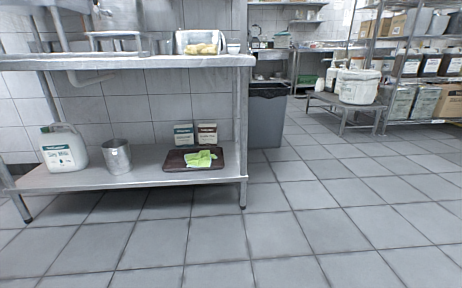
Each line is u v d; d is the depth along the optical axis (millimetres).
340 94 2341
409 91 2182
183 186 1516
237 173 1216
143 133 1633
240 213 1260
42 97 1473
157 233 1131
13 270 951
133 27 1056
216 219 1218
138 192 1459
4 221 1227
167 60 889
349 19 4455
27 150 1618
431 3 2291
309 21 4143
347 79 2203
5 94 1447
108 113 1552
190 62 899
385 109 2304
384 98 2309
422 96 2218
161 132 1641
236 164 1310
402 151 1970
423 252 1005
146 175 1210
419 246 1035
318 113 3140
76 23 1314
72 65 869
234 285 877
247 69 961
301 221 1195
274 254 1006
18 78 1414
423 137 2263
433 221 1181
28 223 1208
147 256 1006
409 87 2221
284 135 2371
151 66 893
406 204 1311
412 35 1923
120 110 1549
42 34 1324
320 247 1038
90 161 1372
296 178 1588
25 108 1494
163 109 1570
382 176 1596
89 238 1108
